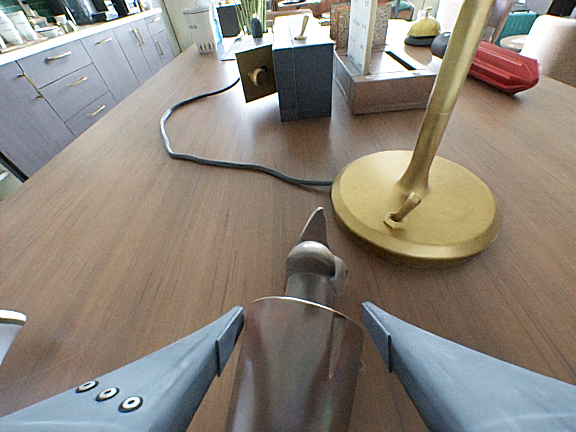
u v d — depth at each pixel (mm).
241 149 306
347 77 352
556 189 209
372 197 192
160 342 148
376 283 163
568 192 205
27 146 1341
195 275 181
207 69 604
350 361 93
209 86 503
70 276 190
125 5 2316
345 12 405
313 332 91
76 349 150
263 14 2148
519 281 155
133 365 65
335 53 427
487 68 360
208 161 283
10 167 1267
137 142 348
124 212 240
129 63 2285
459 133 287
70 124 1621
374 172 214
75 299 175
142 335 152
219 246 198
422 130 159
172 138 346
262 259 185
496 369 55
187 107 428
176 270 185
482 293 152
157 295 172
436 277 162
